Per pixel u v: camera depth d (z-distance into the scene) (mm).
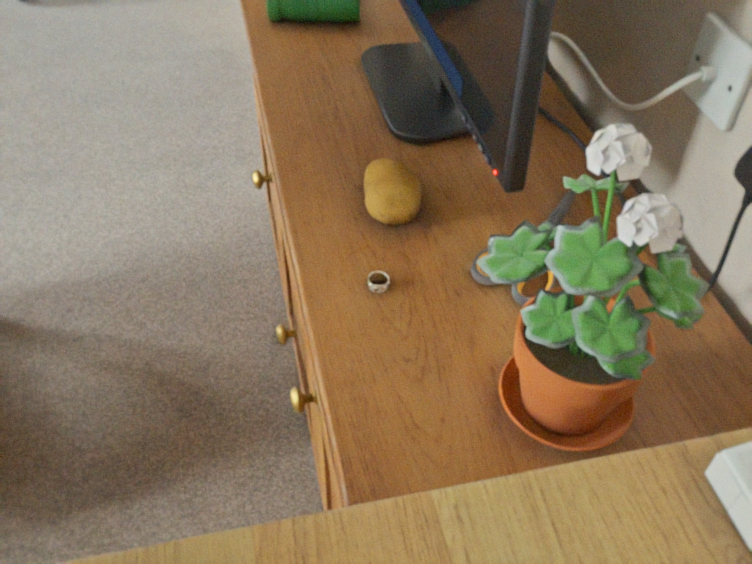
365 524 440
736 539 437
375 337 727
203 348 1489
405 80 1044
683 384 692
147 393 1410
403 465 627
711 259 805
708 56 745
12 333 1510
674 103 831
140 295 1590
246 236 1728
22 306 1562
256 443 1336
